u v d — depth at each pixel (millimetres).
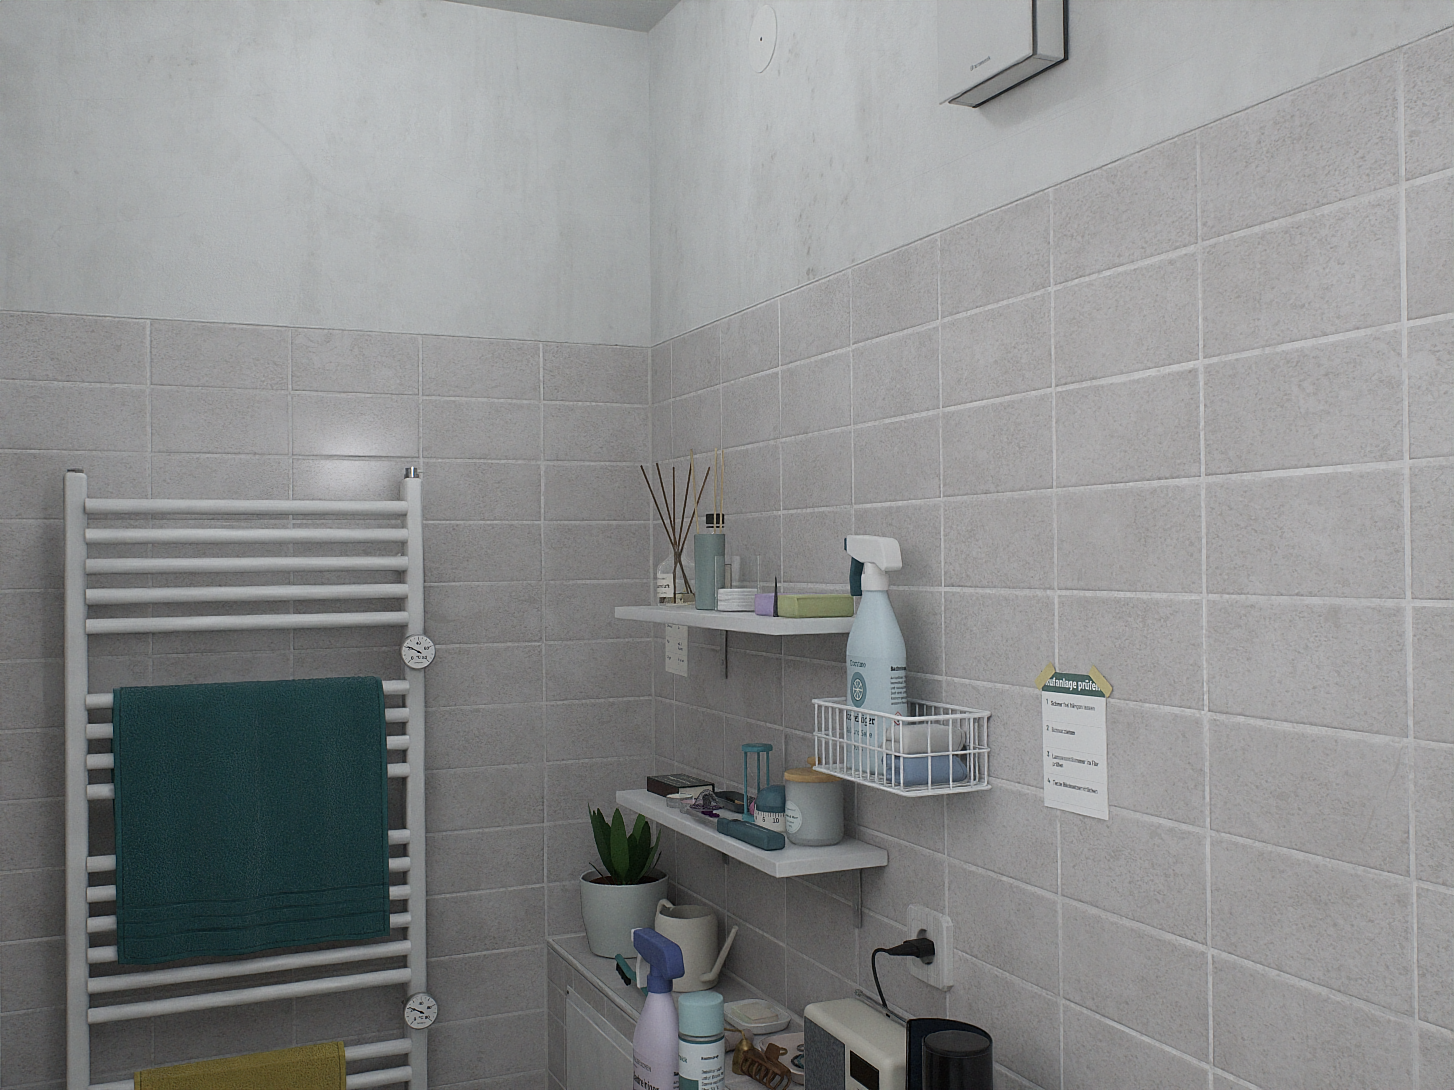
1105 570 1285
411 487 2101
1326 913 1053
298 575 2120
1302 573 1073
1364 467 1021
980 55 1385
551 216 2296
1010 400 1420
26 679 1967
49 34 1992
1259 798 1114
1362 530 1022
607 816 2319
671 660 2275
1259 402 1113
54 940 1977
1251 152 1119
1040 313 1373
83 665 1914
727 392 2069
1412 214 981
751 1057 1638
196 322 2067
